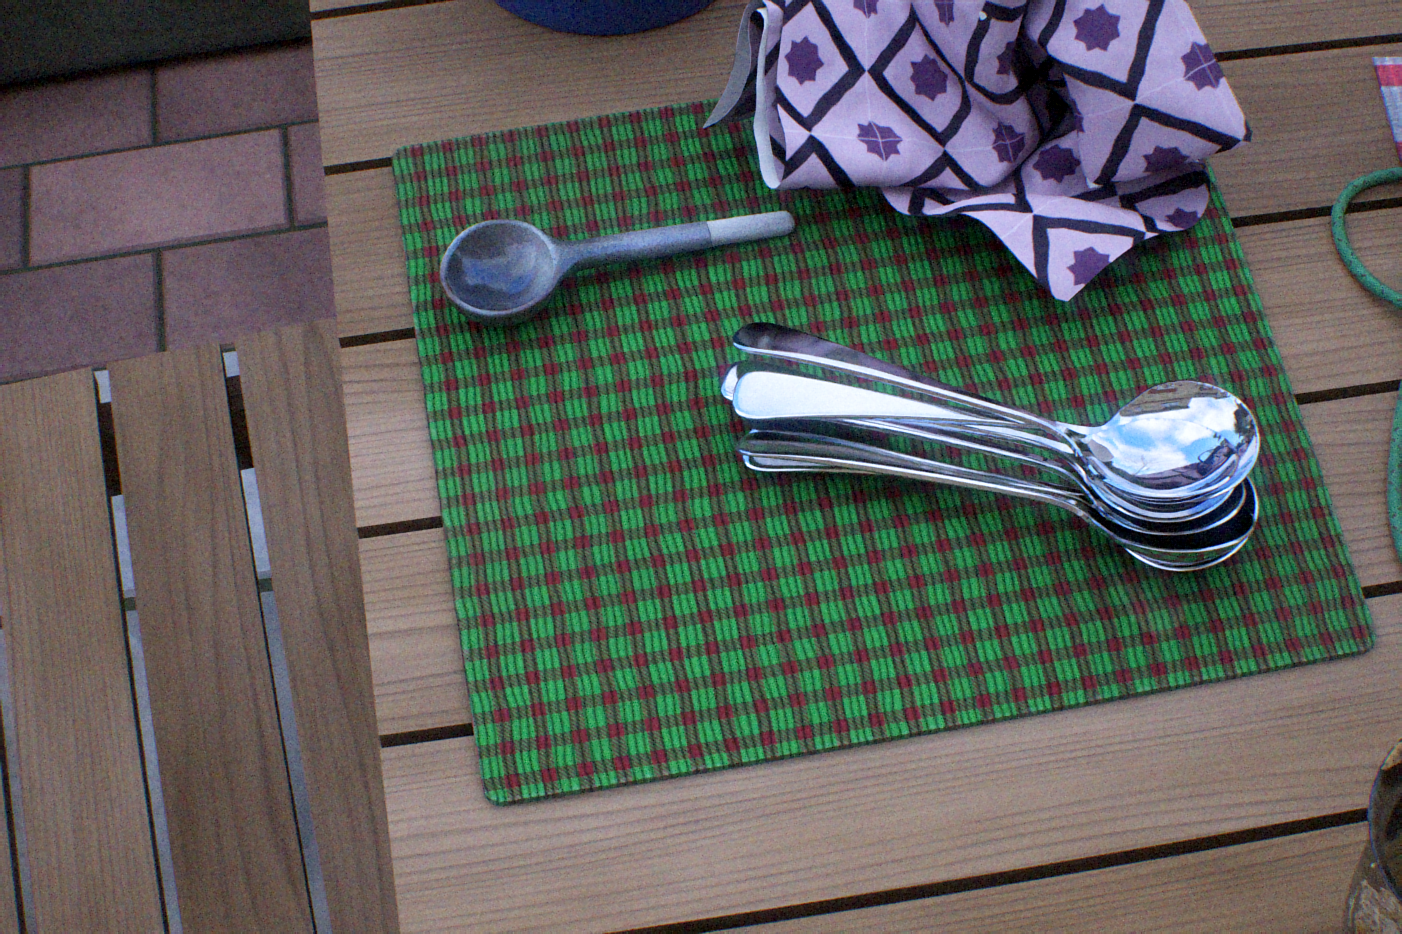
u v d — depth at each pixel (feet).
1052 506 3.041
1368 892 2.487
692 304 3.207
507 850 2.834
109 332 6.171
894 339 3.173
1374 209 3.310
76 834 3.859
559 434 3.109
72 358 6.133
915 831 2.836
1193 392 3.008
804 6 3.167
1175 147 3.148
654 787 2.872
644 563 3.012
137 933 3.771
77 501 4.178
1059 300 3.200
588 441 3.103
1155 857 2.849
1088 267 3.114
